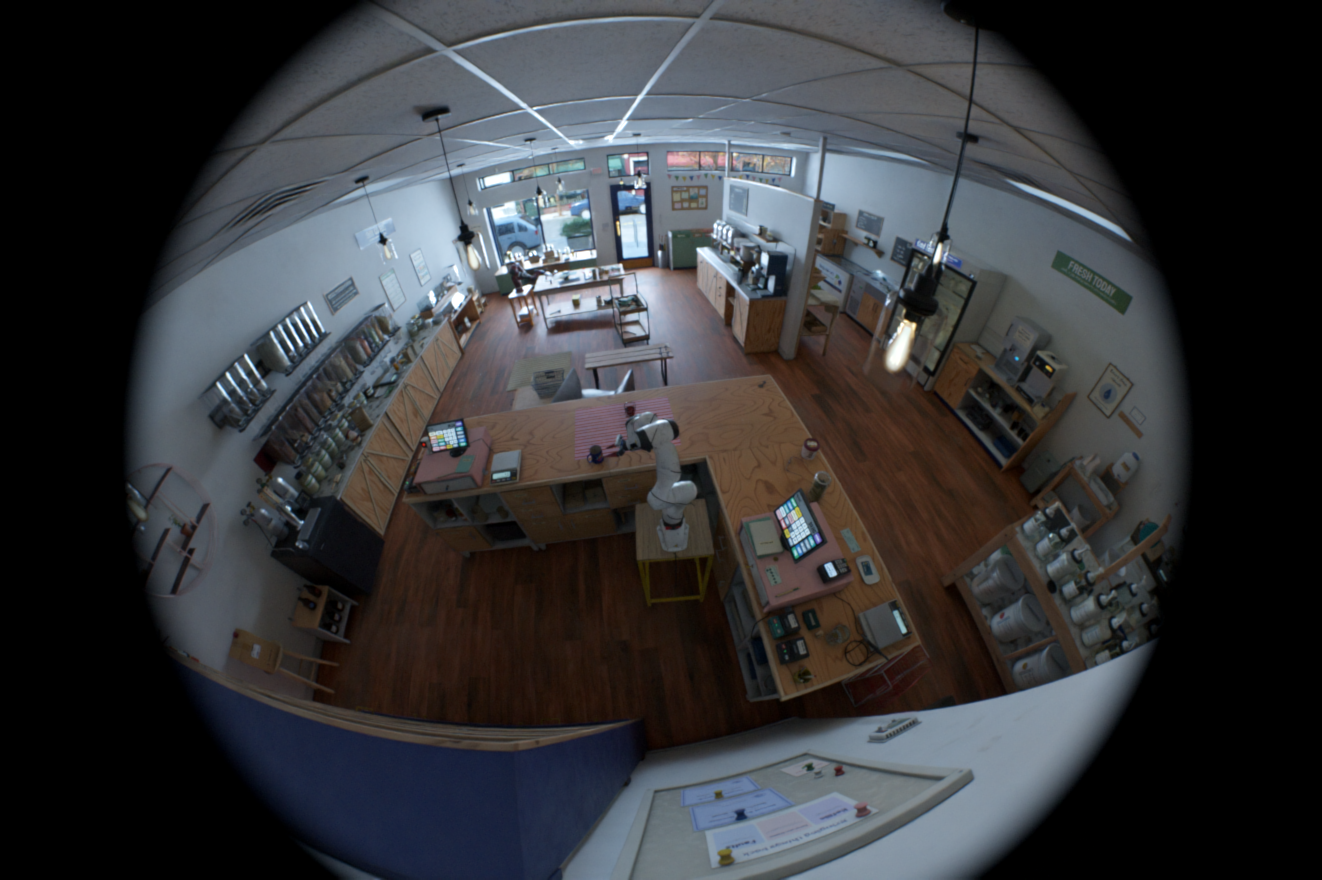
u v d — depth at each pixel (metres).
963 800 0.204
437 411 4.314
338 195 1.792
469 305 5.970
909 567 2.482
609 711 1.933
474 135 1.600
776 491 1.992
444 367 4.700
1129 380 1.475
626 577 2.651
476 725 1.500
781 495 1.969
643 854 0.335
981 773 0.237
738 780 0.704
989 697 1.559
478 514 2.305
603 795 0.613
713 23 0.451
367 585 2.359
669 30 0.497
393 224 3.773
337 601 2.161
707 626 2.343
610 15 0.399
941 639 1.997
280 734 0.255
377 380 3.557
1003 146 0.778
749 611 1.871
